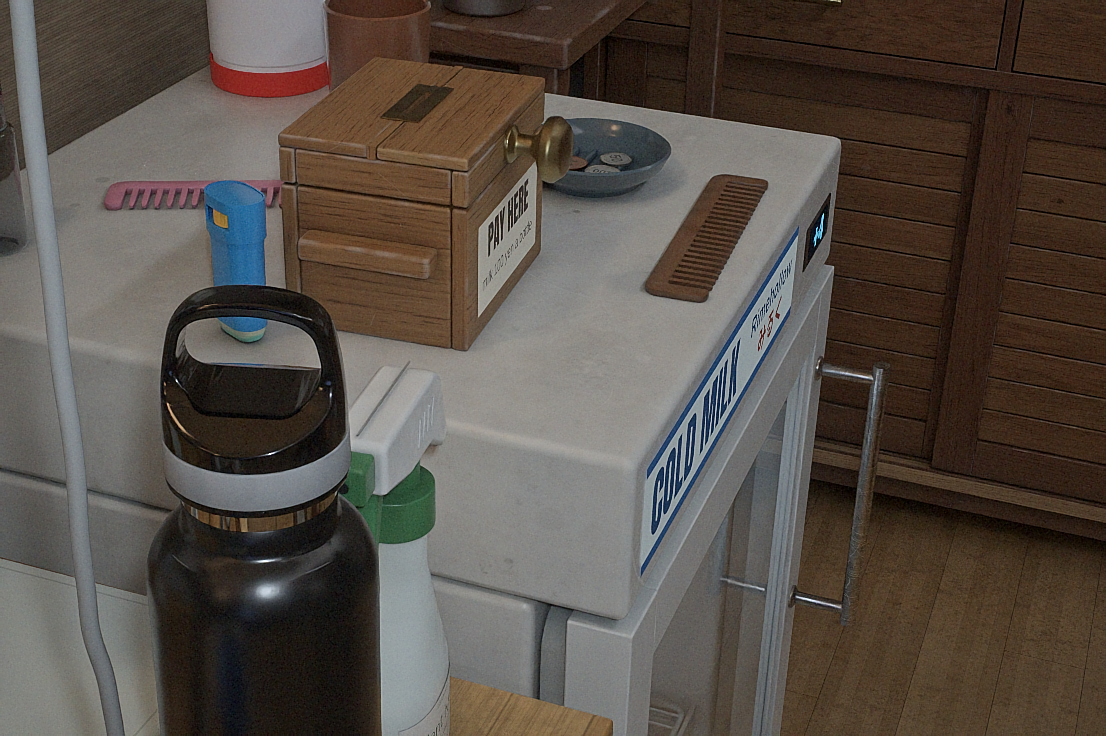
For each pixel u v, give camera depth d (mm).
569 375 845
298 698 525
